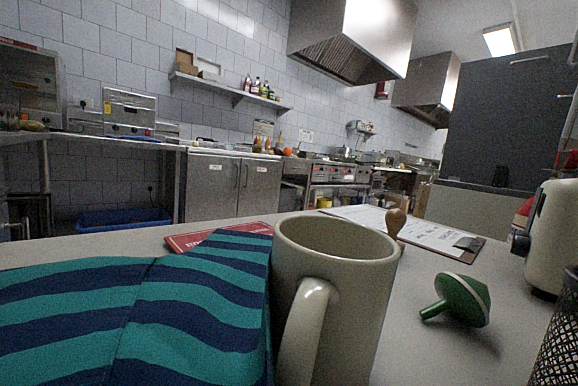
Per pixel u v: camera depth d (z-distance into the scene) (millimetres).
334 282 108
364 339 117
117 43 1776
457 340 192
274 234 135
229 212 1940
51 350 122
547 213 268
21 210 993
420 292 260
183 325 152
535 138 1458
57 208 1750
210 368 138
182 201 1726
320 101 3320
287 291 122
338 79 3381
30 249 251
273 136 2911
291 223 168
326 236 183
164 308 161
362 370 123
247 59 2479
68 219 1804
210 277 211
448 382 153
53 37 1560
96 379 113
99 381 112
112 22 1733
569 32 3176
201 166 1705
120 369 119
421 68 4142
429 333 197
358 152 4219
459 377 158
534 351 191
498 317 231
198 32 2121
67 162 1733
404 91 4380
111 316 148
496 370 167
